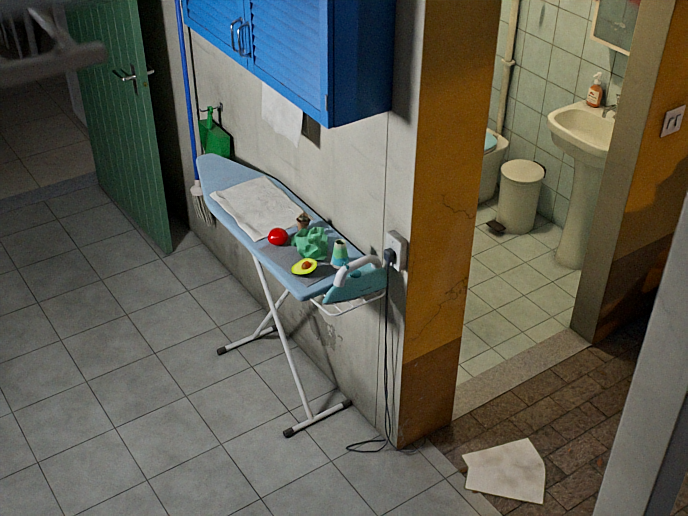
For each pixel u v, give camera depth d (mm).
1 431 3619
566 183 4703
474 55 2626
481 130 2825
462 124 2756
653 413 1998
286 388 3840
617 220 3678
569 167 4642
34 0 505
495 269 4551
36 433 3613
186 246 4679
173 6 3917
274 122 3255
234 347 4033
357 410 3740
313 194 3388
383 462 3515
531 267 4569
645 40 3243
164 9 4020
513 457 3541
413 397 3422
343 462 3512
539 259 4626
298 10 2539
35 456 3516
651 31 3207
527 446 3588
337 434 3630
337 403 3772
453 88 2647
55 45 1142
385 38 2559
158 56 4296
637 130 3422
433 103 2630
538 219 4929
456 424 3685
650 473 2078
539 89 4630
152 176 4336
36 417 3684
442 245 3022
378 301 3240
